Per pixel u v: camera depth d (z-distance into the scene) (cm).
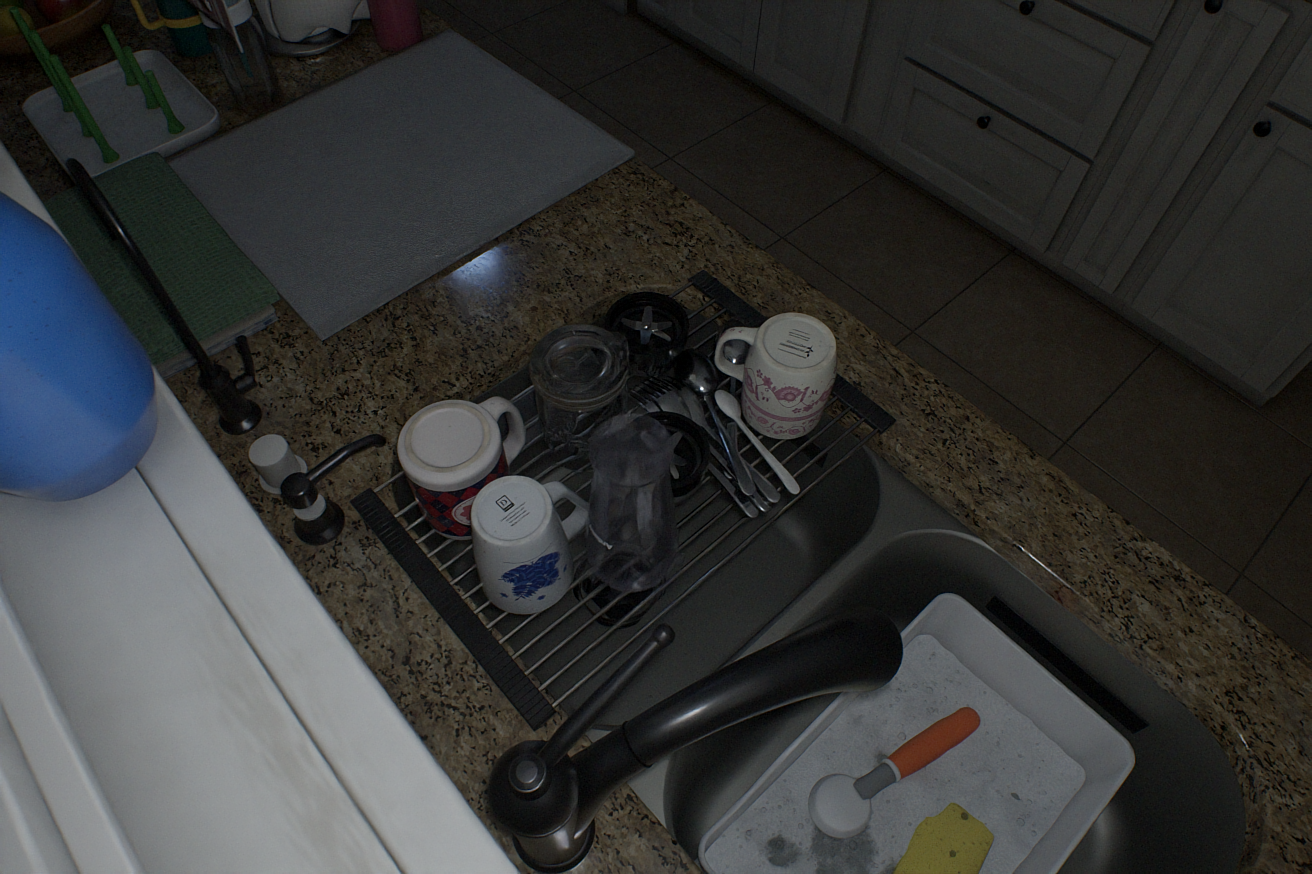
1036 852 77.9
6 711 30.6
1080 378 207.2
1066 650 80.5
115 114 111.0
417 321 91.5
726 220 236.4
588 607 98.5
